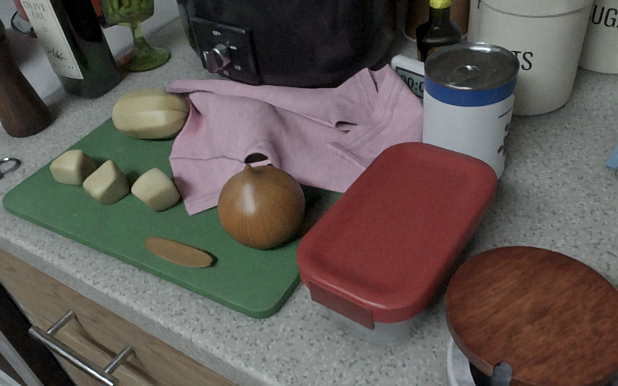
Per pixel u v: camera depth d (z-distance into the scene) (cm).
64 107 72.4
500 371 37.0
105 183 53.6
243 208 44.6
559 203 49.5
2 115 66.3
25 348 86.7
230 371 42.5
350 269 38.3
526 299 34.0
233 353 41.9
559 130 57.2
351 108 59.7
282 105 65.4
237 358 41.5
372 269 38.1
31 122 67.2
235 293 44.7
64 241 53.3
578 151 54.4
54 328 63.0
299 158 54.6
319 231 40.8
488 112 46.1
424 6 71.3
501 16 54.4
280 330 42.9
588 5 53.3
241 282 45.5
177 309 45.6
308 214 52.2
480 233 47.9
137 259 48.9
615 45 61.3
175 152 59.6
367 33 64.2
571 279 34.8
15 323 83.9
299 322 43.2
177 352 52.2
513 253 36.8
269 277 45.5
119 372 70.3
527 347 31.6
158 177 52.5
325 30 61.6
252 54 64.4
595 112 58.7
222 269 46.8
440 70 47.8
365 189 43.9
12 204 56.7
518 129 58.1
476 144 48.1
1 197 59.6
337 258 39.2
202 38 67.4
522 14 52.7
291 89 66.6
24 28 94.6
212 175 55.9
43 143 66.6
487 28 56.7
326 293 37.7
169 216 52.6
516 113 59.6
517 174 53.0
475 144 48.1
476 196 41.7
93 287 49.2
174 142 60.3
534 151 55.2
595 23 61.3
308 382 39.4
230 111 55.3
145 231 51.4
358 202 43.1
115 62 80.5
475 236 47.7
